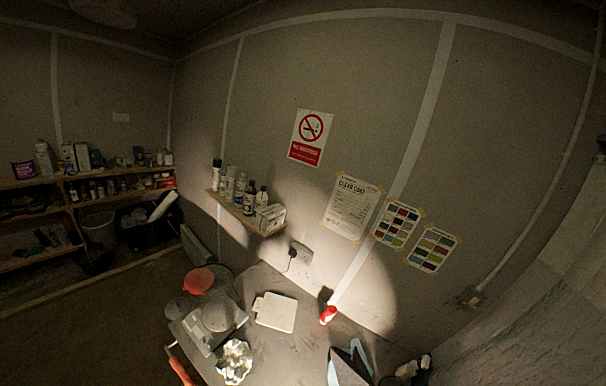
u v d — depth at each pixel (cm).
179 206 196.4
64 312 59.3
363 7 46.5
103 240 117.7
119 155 133.0
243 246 120.3
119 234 153.2
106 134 114.3
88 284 87.5
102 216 129.6
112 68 95.0
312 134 71.1
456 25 32.6
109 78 96.8
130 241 134.9
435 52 39.2
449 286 49.5
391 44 46.0
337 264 77.2
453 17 32.1
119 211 145.0
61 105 70.6
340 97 61.2
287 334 64.4
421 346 57.9
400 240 58.8
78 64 69.6
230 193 89.4
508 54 26.5
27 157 56.9
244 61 85.4
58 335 45.2
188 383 35.3
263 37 74.6
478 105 36.2
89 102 90.3
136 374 57.2
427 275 54.3
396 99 50.4
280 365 50.3
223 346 51.5
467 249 44.9
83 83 79.6
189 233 157.8
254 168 95.9
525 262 32.6
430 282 53.8
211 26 98.6
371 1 44.2
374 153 58.9
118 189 134.5
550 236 27.2
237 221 117.4
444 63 38.7
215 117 110.5
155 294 116.9
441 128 44.5
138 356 67.6
